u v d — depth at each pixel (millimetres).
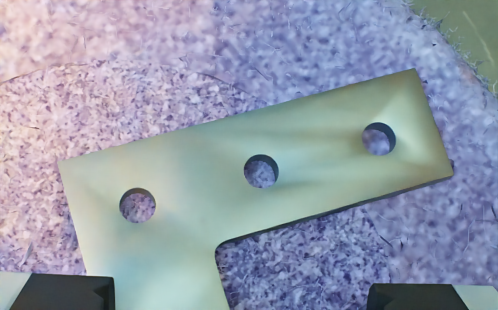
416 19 154
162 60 147
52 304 96
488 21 178
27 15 146
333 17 152
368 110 144
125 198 141
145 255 135
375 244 143
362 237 143
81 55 145
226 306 134
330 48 150
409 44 152
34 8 147
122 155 138
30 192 139
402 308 99
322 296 140
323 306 140
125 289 133
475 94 151
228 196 138
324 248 142
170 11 149
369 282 142
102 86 145
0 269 136
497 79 176
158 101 145
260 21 150
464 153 148
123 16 148
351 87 145
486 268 145
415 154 143
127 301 133
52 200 139
